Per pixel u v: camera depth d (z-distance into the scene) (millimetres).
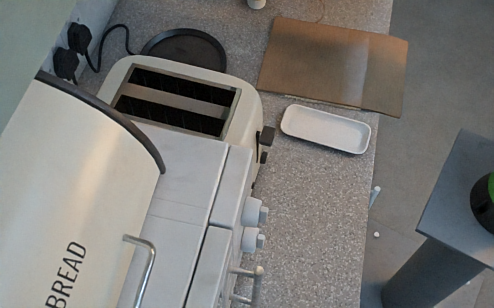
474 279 1725
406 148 2010
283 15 1109
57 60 824
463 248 988
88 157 470
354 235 844
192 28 1084
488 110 2113
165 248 545
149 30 1079
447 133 2050
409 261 1428
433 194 1048
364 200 878
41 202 429
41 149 443
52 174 442
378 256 1761
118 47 1052
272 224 852
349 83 1003
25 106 450
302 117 963
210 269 536
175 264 536
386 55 1047
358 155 926
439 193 1050
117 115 501
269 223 853
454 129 2061
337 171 907
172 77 774
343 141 936
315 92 991
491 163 1089
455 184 1061
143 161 535
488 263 973
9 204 413
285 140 940
